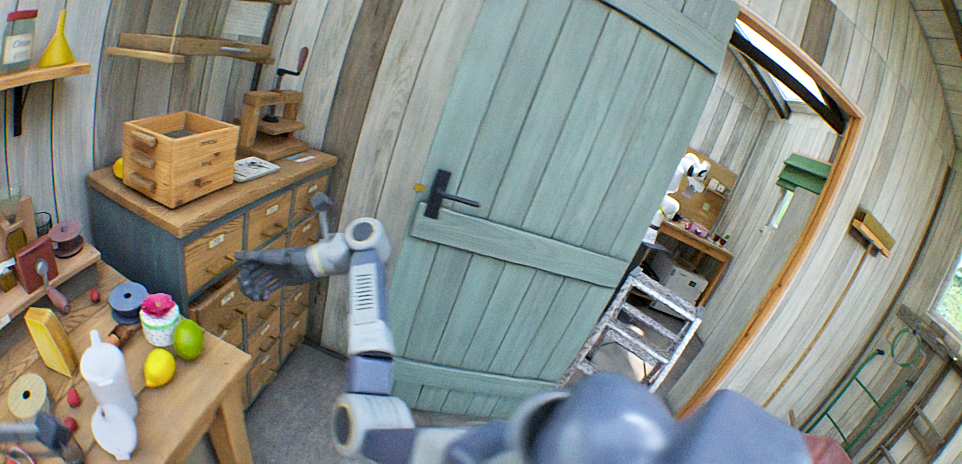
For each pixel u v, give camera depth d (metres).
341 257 0.574
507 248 1.180
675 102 1.032
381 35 1.080
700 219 3.573
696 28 0.898
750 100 3.003
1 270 0.231
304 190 1.095
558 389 0.286
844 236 1.164
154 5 0.529
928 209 1.000
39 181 0.387
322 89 1.167
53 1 0.227
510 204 1.130
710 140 3.246
